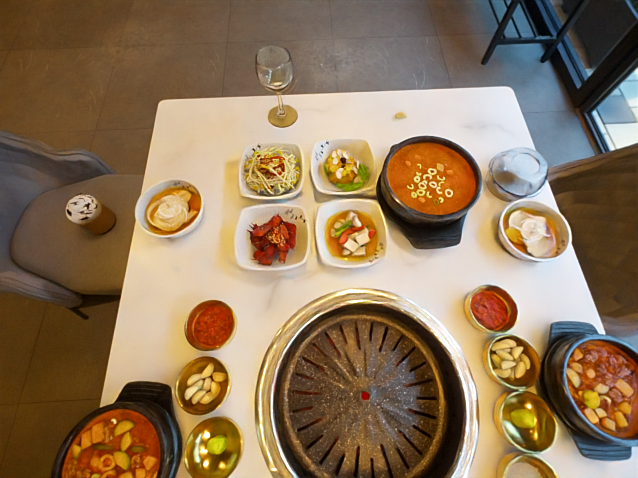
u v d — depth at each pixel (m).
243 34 1.965
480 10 2.060
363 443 0.526
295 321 0.578
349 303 0.560
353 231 0.629
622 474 0.493
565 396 0.468
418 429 0.695
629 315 0.735
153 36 1.955
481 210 0.669
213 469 0.485
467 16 2.037
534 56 1.898
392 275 0.614
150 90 1.784
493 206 0.673
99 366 1.231
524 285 0.607
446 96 0.792
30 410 1.172
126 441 0.450
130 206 0.974
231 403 0.529
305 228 0.620
